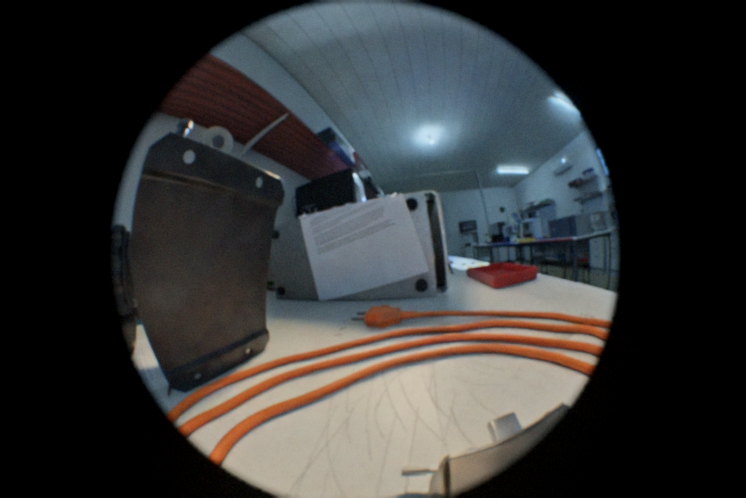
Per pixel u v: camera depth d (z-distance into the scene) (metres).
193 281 0.062
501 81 0.699
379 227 0.284
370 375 0.094
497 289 0.212
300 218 0.334
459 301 0.209
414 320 0.180
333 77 1.057
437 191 5.191
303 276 0.343
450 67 0.811
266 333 0.130
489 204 4.739
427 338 0.122
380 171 3.605
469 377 0.068
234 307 0.097
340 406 0.066
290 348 0.136
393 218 0.275
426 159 3.102
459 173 3.733
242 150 0.622
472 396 0.053
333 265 0.313
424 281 0.258
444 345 0.114
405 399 0.066
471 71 0.763
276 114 0.503
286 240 0.357
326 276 0.318
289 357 0.111
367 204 0.290
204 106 0.239
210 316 0.075
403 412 0.057
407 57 0.792
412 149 2.725
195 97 0.161
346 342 0.136
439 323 0.157
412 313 0.173
